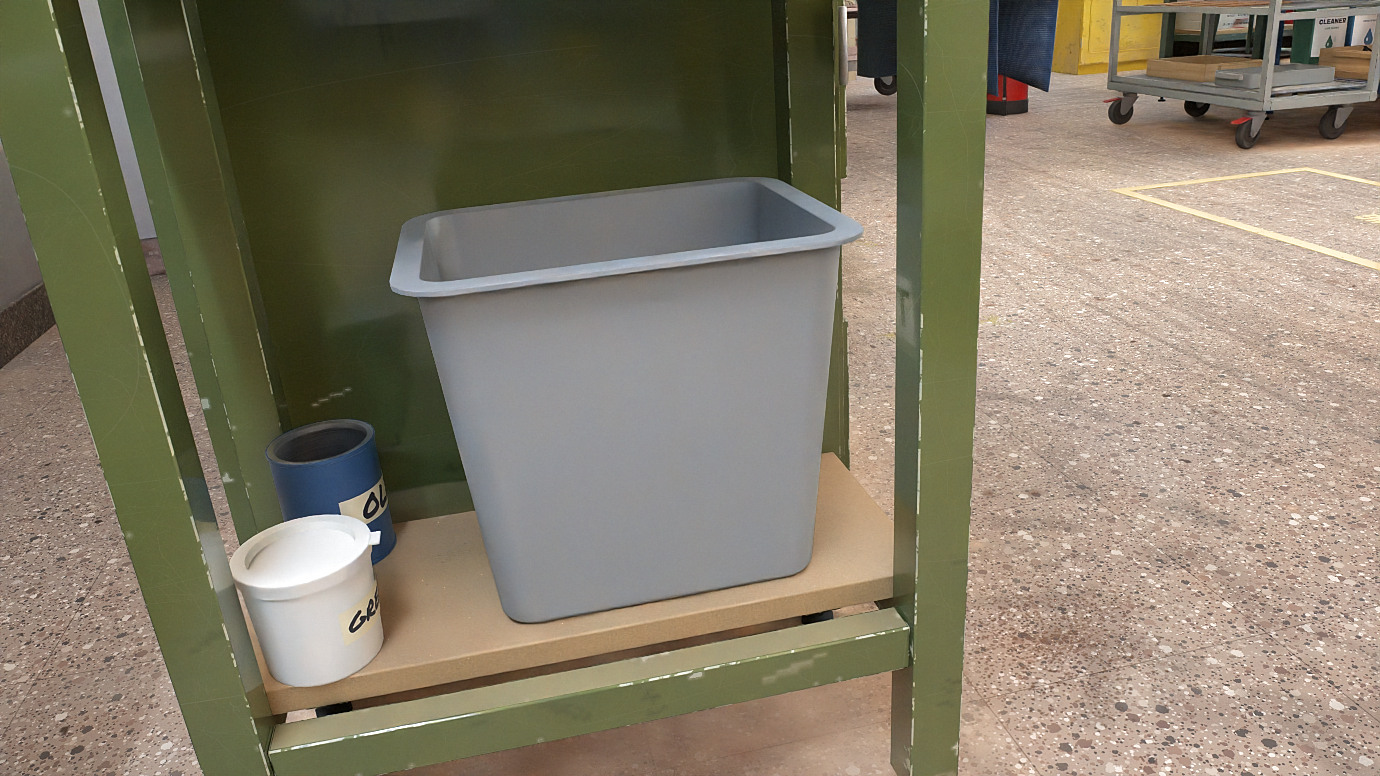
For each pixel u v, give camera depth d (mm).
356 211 857
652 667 679
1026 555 1090
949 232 593
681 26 862
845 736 851
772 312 632
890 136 3913
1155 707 853
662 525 683
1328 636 920
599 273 581
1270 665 890
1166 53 4266
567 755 854
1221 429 1338
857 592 722
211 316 759
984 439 1364
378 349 903
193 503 559
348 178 846
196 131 712
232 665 591
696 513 685
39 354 2048
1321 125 3238
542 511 657
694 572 706
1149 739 818
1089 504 1181
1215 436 1320
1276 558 1046
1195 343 1638
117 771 868
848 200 2860
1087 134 3654
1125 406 1430
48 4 453
